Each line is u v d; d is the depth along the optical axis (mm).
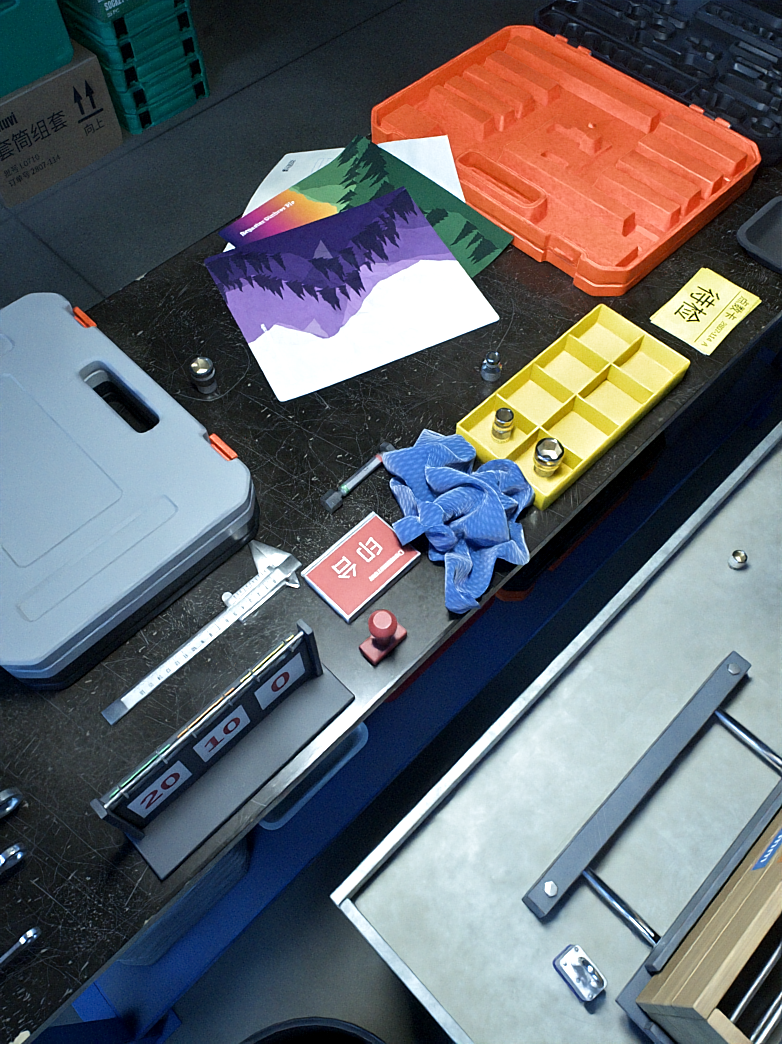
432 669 1375
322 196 1089
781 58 1179
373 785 1281
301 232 1054
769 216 1038
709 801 826
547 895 747
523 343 961
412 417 908
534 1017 734
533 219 1026
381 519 825
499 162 1091
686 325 970
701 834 811
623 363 942
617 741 857
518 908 778
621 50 1194
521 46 1194
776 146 1085
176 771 655
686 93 1136
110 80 2211
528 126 1131
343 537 815
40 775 715
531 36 1213
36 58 2005
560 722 867
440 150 1029
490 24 2615
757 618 926
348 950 1307
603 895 762
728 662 858
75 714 742
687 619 925
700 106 1114
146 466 786
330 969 1294
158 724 737
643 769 803
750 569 956
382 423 904
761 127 1112
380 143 1104
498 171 1058
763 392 1666
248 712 691
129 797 618
